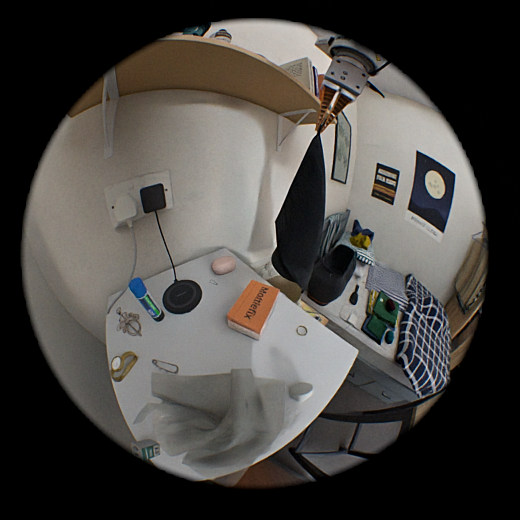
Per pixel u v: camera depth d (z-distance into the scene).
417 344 0.252
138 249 0.247
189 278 0.293
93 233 0.144
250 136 0.294
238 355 0.163
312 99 0.162
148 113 0.108
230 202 0.372
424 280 0.663
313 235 0.238
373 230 1.167
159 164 0.198
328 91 0.084
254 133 0.295
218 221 0.376
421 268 0.698
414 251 0.764
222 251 0.395
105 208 0.151
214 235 0.389
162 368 0.120
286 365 0.149
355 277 0.942
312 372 0.135
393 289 0.753
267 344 0.180
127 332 0.144
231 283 0.290
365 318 0.602
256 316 0.178
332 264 1.042
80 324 0.120
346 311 0.670
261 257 0.601
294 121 0.332
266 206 0.476
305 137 0.421
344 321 0.620
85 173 0.076
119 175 0.145
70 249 0.096
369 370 0.425
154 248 0.278
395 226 0.917
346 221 1.366
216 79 0.103
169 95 0.104
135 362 0.110
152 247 0.273
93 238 0.147
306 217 0.228
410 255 0.818
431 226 0.504
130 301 0.208
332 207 0.975
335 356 0.150
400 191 0.731
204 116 0.191
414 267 0.786
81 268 0.131
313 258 0.264
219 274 0.304
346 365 0.131
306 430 0.272
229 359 0.156
